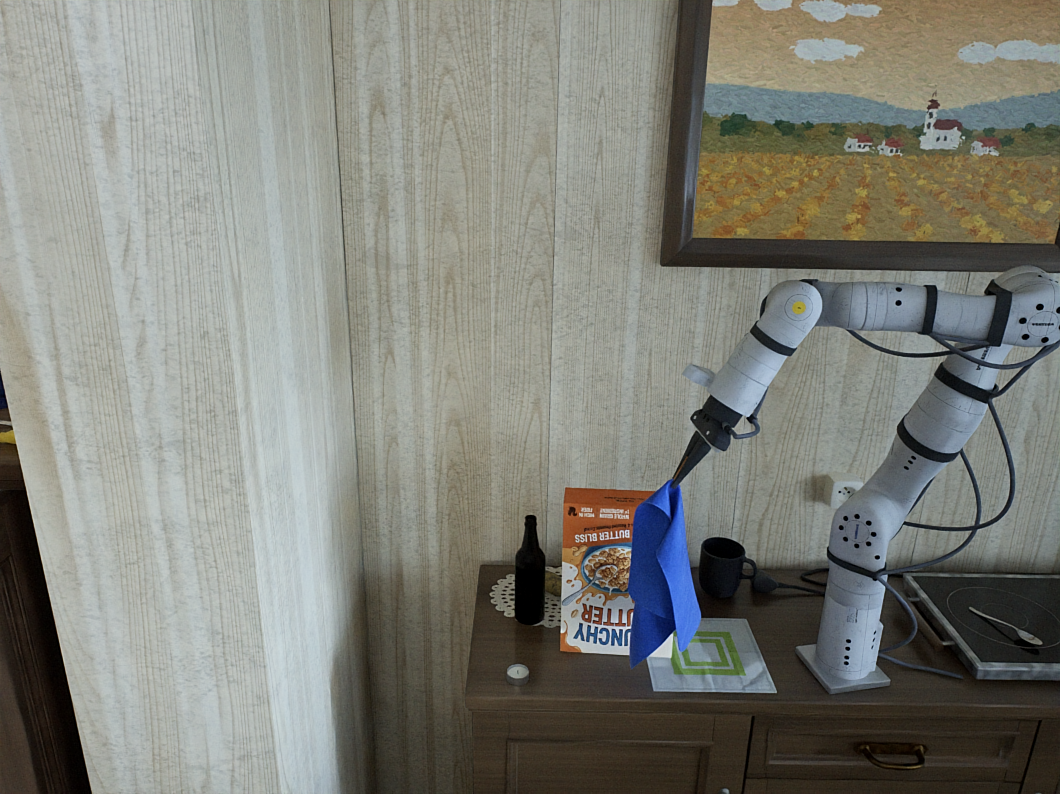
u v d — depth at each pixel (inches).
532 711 53.96
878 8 54.23
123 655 43.76
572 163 58.45
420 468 66.71
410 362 63.60
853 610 52.80
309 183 50.83
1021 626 58.89
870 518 50.43
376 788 77.90
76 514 40.85
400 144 58.03
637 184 58.94
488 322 62.48
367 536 68.88
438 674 73.71
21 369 38.24
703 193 58.39
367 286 61.55
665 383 64.14
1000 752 55.82
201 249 36.30
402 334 62.82
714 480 67.02
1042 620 59.65
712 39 54.90
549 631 59.94
